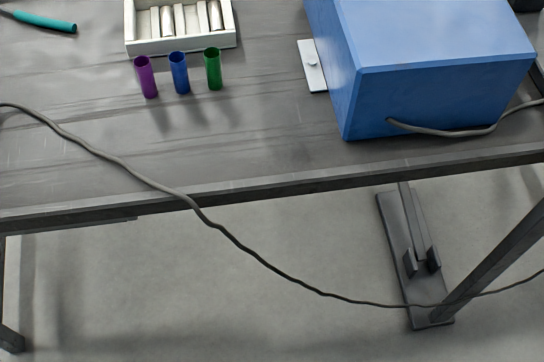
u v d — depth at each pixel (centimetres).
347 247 161.9
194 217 166.6
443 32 63.1
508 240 96.8
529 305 152.6
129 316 151.1
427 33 63.0
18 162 71.4
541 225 87.9
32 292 154.0
